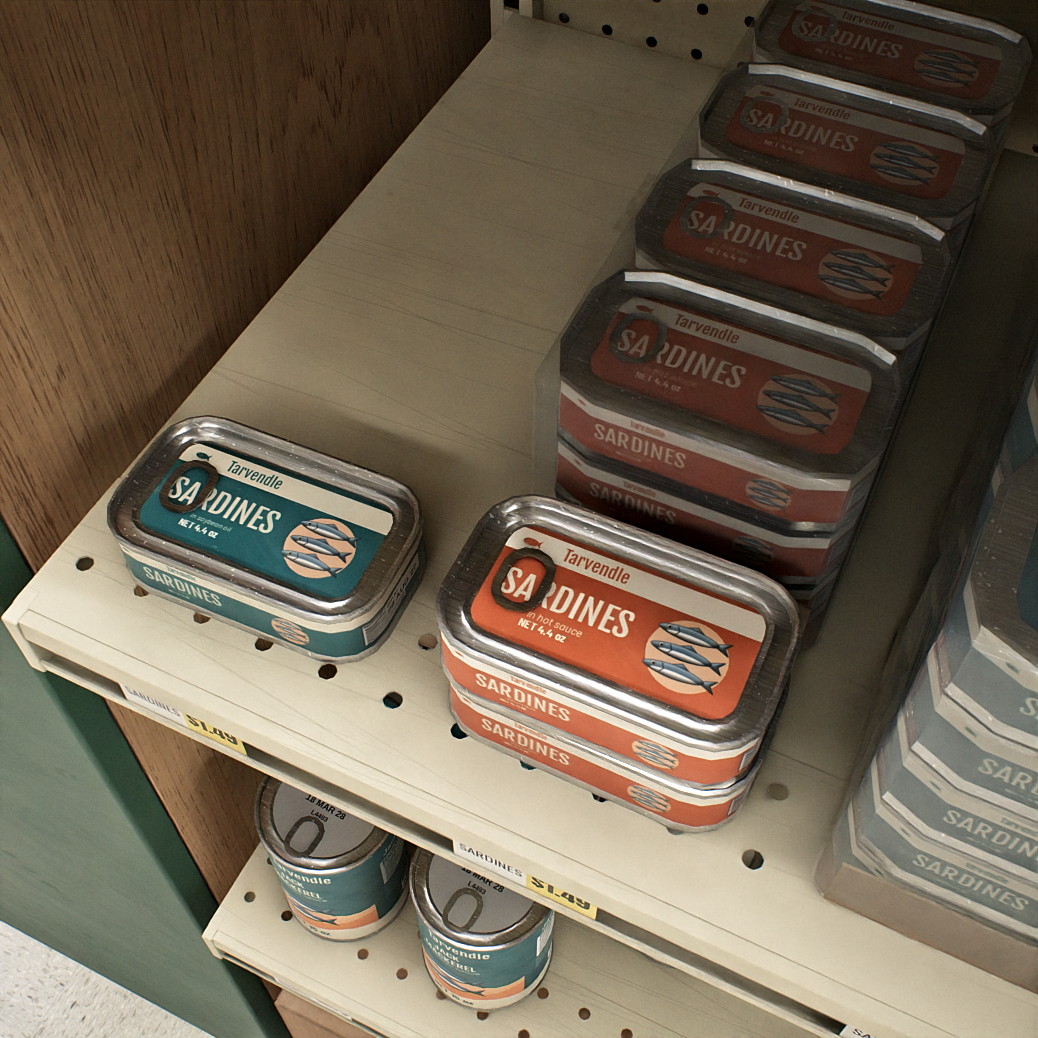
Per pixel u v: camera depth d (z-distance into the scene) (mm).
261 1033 1031
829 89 486
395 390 512
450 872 645
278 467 454
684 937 384
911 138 460
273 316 536
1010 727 283
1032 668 261
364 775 412
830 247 433
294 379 515
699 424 379
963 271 553
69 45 422
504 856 401
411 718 424
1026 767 292
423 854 650
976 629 274
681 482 401
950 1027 365
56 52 418
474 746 418
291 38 543
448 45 686
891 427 381
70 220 454
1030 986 369
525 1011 710
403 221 572
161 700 438
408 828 434
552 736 389
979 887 344
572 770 403
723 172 457
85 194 456
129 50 450
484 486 482
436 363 520
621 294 419
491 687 383
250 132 540
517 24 665
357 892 675
